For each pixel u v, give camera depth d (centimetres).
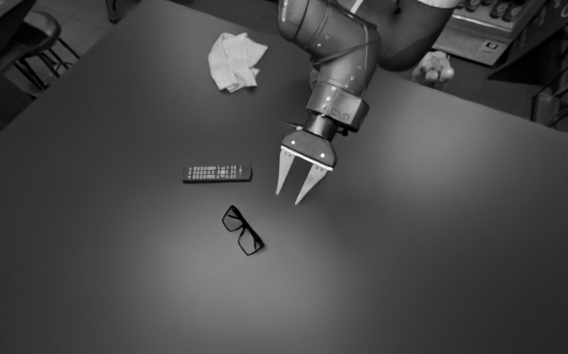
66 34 240.2
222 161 91.9
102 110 101.2
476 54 212.9
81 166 91.8
